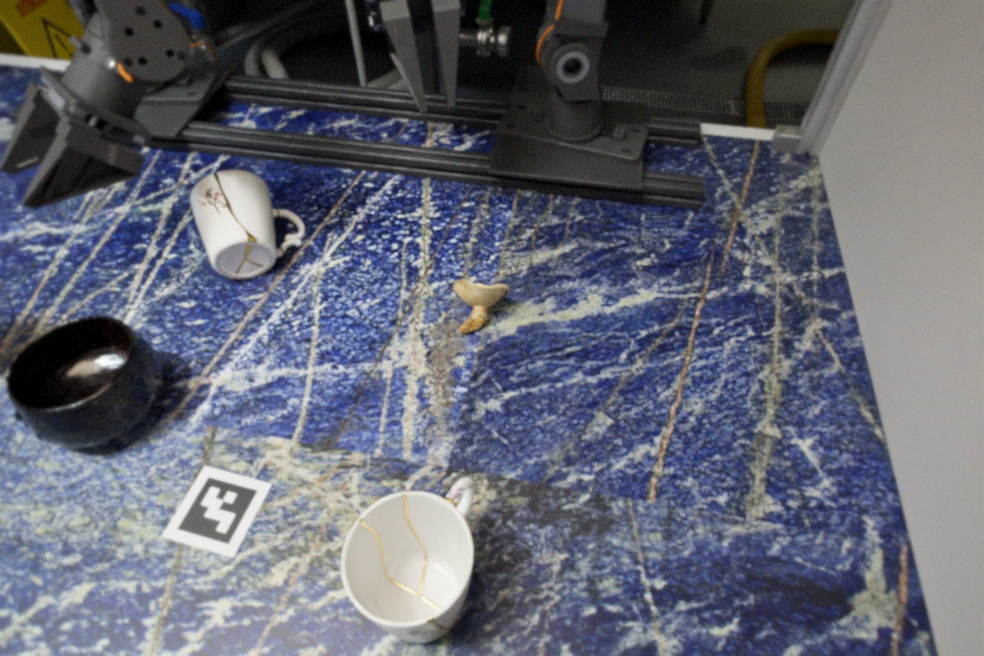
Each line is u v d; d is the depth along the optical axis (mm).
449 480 550
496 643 466
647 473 553
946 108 551
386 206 787
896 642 465
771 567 500
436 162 798
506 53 1872
